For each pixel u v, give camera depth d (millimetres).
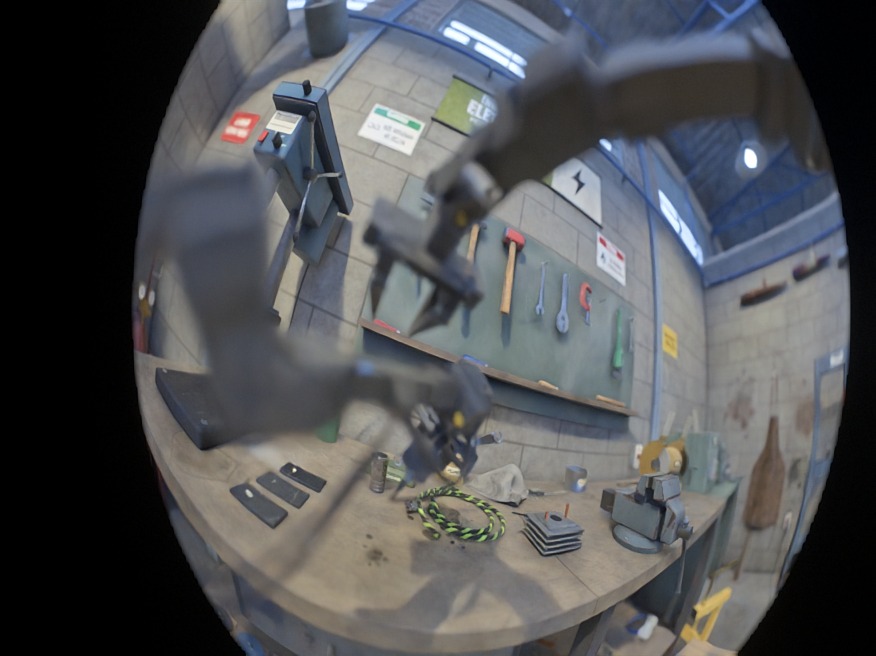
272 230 52
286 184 403
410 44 1063
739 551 798
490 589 267
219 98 420
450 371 245
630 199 1627
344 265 773
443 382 209
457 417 233
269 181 52
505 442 908
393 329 754
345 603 149
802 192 1230
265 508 185
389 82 965
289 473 301
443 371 240
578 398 955
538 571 328
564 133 128
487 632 188
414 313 835
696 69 64
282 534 176
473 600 237
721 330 1804
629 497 485
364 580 199
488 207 219
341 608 140
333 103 827
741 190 2196
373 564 236
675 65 70
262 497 197
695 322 1880
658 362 1391
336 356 93
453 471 650
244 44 405
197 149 391
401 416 147
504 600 248
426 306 286
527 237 1094
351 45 904
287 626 102
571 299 1140
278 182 377
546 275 1101
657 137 108
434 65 1098
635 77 87
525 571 325
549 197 1231
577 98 103
